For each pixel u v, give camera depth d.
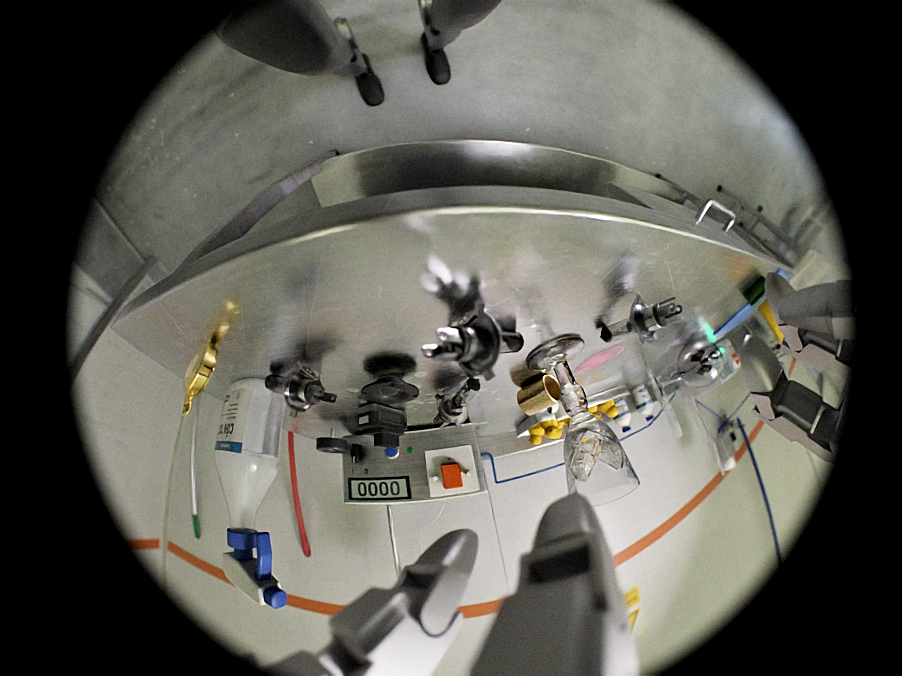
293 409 0.148
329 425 0.337
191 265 0.081
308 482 0.601
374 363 0.182
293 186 0.351
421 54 0.346
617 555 0.428
